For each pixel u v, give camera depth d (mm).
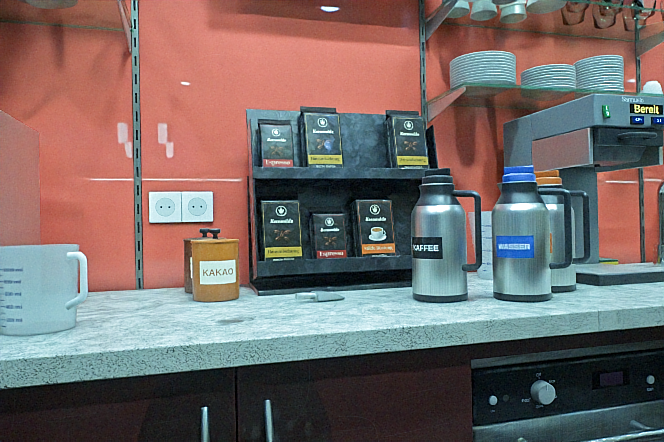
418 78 1596
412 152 1395
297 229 1262
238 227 1439
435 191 1056
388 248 1314
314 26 1507
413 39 1593
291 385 786
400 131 1401
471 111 1645
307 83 1499
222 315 947
